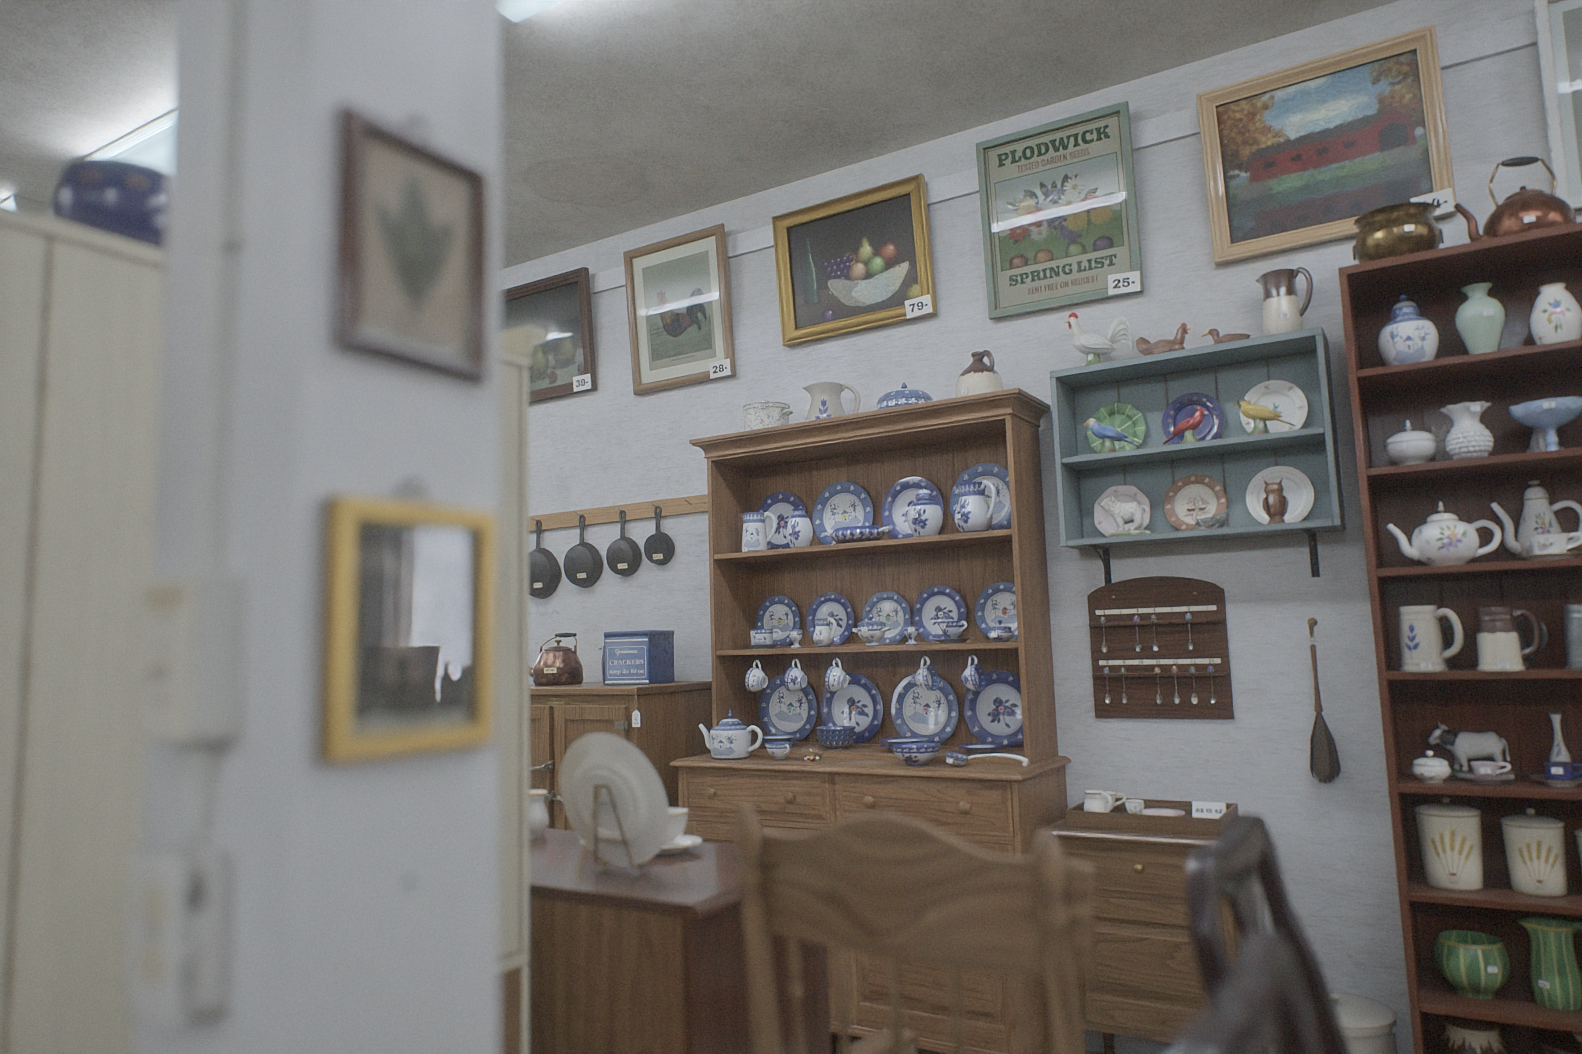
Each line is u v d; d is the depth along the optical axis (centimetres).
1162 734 325.2
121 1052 119.9
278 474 75.5
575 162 393.9
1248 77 328.5
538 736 395.4
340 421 77.7
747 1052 176.0
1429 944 281.6
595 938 176.1
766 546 386.8
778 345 413.6
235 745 75.5
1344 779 298.3
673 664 410.7
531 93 344.3
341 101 80.2
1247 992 73.4
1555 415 256.6
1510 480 281.0
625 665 397.3
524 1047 170.0
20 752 114.3
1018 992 116.6
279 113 79.5
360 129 79.4
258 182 80.2
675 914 167.8
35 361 118.8
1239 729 313.8
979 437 361.0
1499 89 292.8
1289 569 310.4
